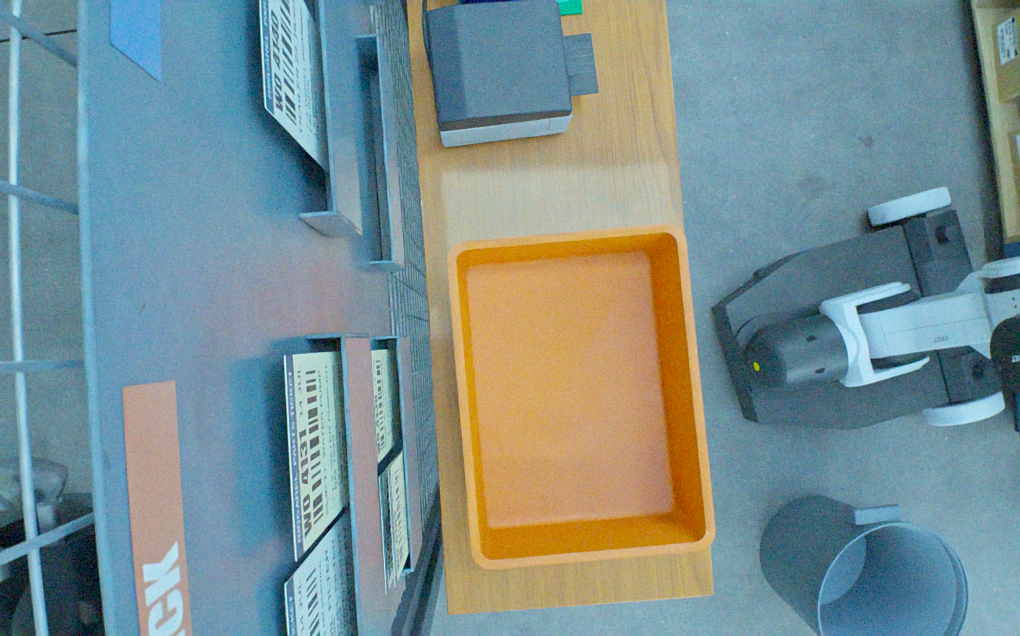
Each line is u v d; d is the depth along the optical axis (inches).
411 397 32.49
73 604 29.06
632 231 37.45
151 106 10.46
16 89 8.47
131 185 9.71
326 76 18.61
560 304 42.26
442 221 42.62
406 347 31.84
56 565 28.64
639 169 42.75
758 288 71.27
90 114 8.70
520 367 42.10
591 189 42.70
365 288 28.17
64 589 28.85
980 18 74.55
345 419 18.26
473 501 36.87
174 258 10.94
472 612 41.68
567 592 41.72
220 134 13.31
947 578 62.20
